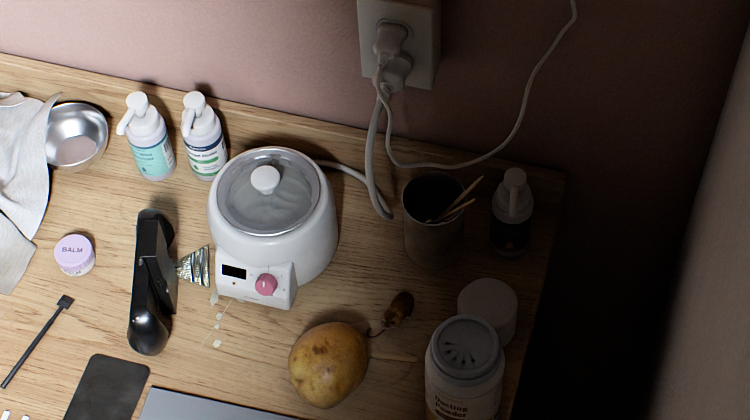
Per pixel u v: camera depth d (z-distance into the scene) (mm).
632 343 1596
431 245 1302
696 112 1201
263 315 1322
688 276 1135
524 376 1620
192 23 1303
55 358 1304
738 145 911
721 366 697
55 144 1442
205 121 1339
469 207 1384
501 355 1154
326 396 1219
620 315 1548
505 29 1179
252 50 1313
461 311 1259
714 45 1121
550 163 1332
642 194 1332
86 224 1388
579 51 1176
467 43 1210
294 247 1266
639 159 1284
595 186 1343
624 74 1185
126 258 1364
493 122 1301
